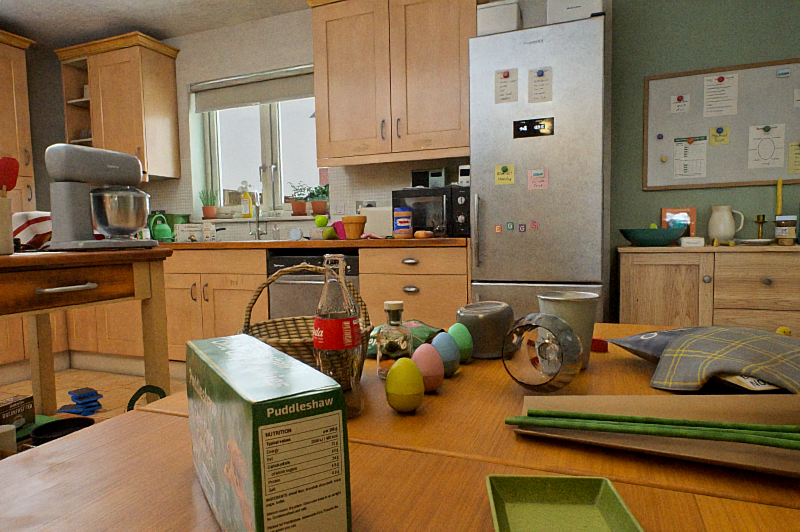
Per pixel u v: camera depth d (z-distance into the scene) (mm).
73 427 2006
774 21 2481
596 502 353
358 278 2773
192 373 399
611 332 971
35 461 455
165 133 3794
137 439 500
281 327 725
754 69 2518
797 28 2449
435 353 620
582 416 491
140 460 452
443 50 2770
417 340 807
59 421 1986
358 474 417
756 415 471
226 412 296
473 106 2392
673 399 498
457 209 2707
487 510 359
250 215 3767
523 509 349
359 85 2971
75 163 1646
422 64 2820
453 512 357
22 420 1965
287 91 3586
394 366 553
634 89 2730
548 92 2262
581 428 469
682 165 2664
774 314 2195
